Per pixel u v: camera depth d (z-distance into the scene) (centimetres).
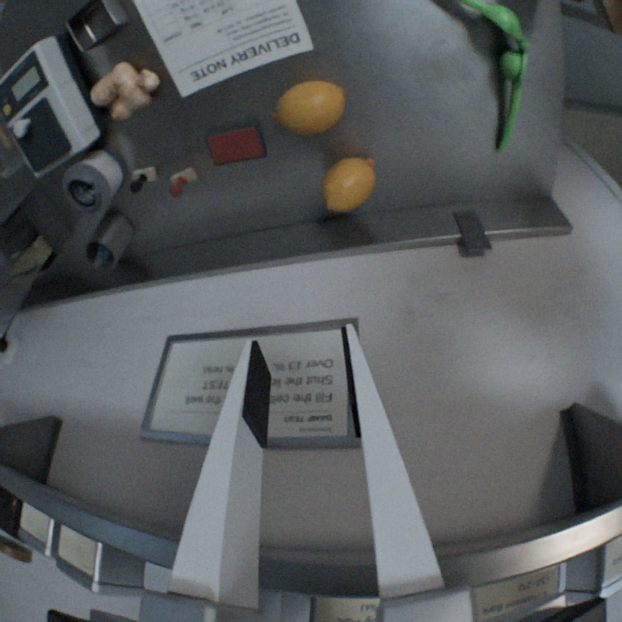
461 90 40.3
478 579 11.1
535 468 28.8
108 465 41.1
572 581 13.1
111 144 49.0
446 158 49.7
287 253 57.4
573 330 37.3
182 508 35.5
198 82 41.6
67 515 17.2
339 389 41.1
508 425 33.0
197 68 39.8
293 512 33.1
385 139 48.4
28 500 18.2
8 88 29.2
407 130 46.8
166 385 47.6
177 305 59.2
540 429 31.4
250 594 6.5
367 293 50.4
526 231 48.4
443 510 29.4
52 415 46.8
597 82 85.6
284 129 48.1
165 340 54.4
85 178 45.8
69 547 18.8
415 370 40.8
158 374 48.5
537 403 33.4
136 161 52.1
